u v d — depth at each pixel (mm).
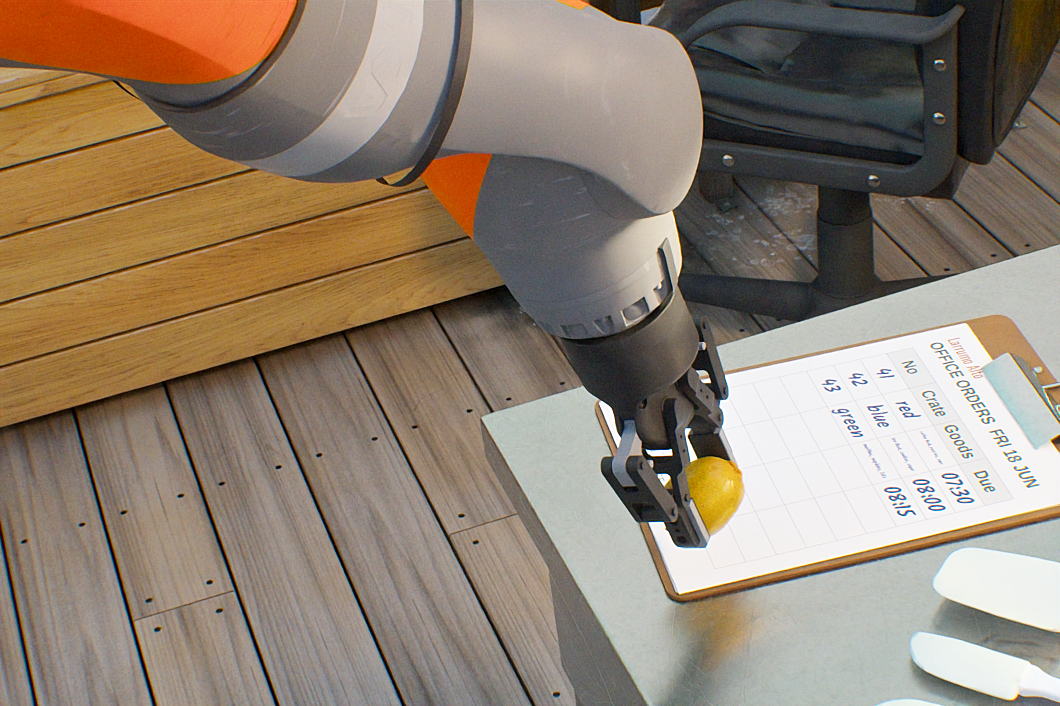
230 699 2481
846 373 1433
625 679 1221
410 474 2826
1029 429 1351
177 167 2831
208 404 3025
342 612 2596
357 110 904
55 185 2780
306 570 2675
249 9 790
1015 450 1339
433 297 3084
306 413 2977
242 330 2999
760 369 1449
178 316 2962
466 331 3112
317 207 2939
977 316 1482
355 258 3003
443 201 1095
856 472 1339
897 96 2469
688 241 3275
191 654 2558
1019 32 2398
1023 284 1511
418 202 2992
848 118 2457
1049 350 1437
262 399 3020
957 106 2354
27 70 2665
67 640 2605
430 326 3136
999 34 2296
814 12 2347
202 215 2882
